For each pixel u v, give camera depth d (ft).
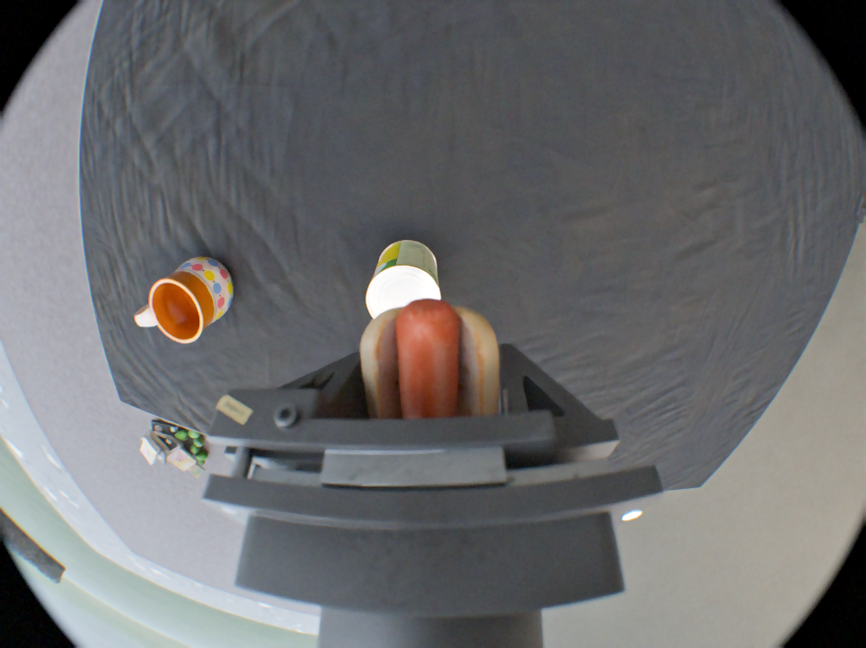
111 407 5.767
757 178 1.163
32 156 2.855
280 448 0.241
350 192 1.270
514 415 0.236
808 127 0.944
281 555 0.181
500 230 1.359
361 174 1.237
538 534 0.182
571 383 1.764
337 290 1.475
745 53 0.834
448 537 0.188
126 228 1.255
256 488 0.207
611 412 1.897
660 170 1.205
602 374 1.744
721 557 2.667
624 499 0.177
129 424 6.017
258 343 1.601
